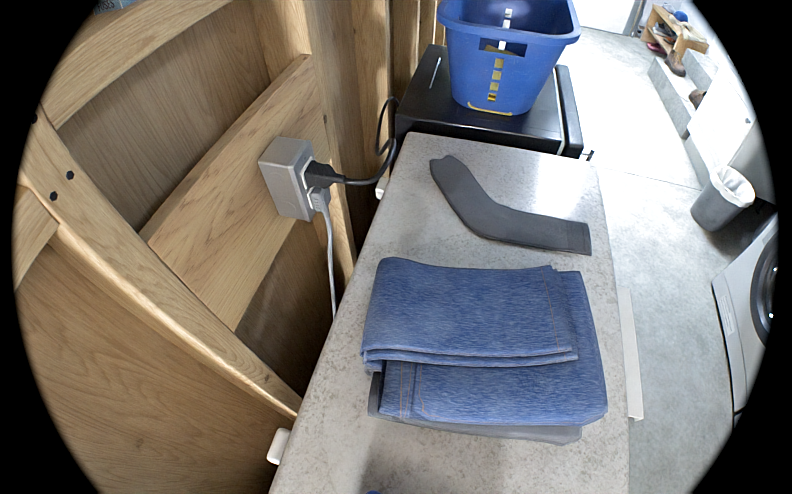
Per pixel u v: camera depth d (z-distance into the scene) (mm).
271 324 726
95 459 318
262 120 407
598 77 2794
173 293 318
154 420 420
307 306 912
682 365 1303
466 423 412
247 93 492
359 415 468
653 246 1684
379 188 776
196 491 533
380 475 422
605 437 439
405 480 418
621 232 1742
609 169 2047
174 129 375
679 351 1341
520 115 907
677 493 1002
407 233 663
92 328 313
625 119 2398
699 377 1265
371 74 911
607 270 606
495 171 769
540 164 784
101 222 228
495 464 427
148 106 332
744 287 1271
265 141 423
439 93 975
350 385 493
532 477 415
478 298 506
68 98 181
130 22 210
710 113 1844
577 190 732
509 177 757
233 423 633
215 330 397
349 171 1029
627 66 2969
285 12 442
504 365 445
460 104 939
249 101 502
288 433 475
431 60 1106
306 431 454
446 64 1088
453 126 891
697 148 2054
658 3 3094
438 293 513
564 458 427
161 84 341
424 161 792
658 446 1122
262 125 409
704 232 1740
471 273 547
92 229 222
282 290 747
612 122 2367
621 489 397
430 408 417
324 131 591
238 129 372
